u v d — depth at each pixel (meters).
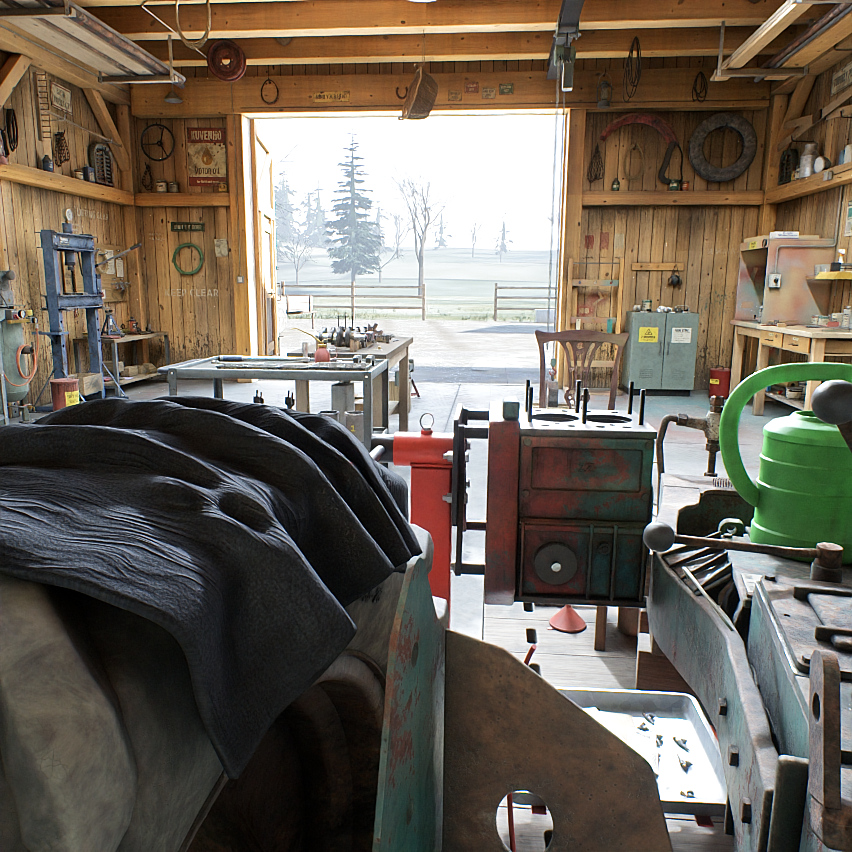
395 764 0.453
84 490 0.431
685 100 7.914
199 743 0.419
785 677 0.830
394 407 5.561
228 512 0.445
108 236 8.439
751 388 1.232
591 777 0.543
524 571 1.430
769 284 6.758
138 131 8.720
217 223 8.845
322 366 3.296
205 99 8.381
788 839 0.675
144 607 0.363
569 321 8.427
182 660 0.408
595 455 1.388
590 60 8.109
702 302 8.499
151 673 0.387
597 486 1.400
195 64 7.850
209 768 0.445
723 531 1.372
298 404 4.498
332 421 0.656
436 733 0.561
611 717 1.740
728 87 7.850
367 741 0.890
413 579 0.468
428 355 12.608
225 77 7.605
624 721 1.726
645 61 8.059
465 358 12.139
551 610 2.784
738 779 0.883
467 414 1.591
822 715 0.376
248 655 0.426
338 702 0.842
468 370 10.450
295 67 8.412
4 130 6.419
